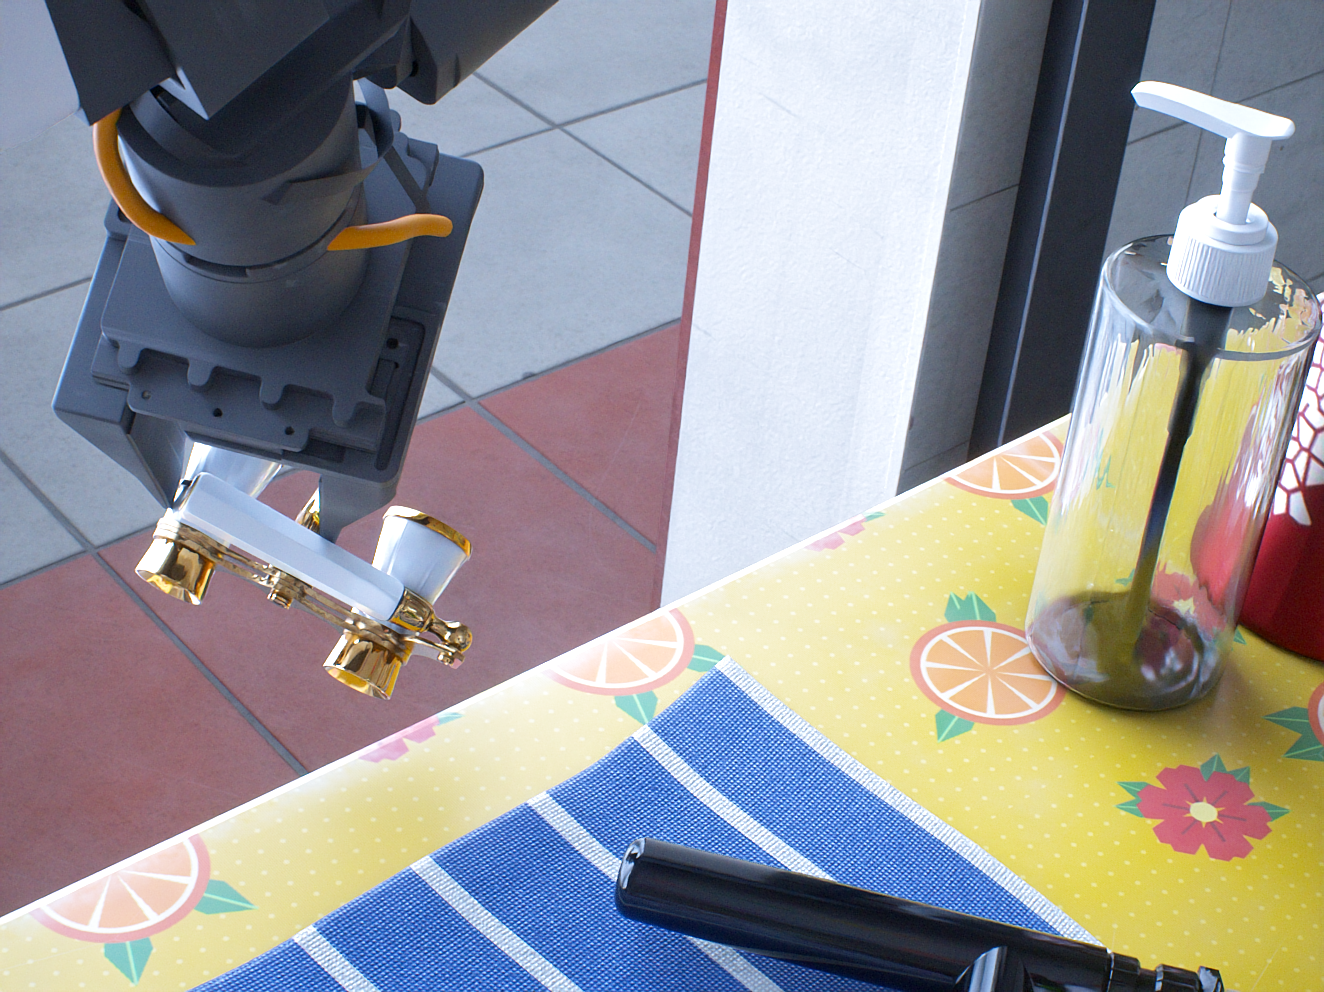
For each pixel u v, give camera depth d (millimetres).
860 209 1598
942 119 1511
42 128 492
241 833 716
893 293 1601
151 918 684
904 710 792
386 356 657
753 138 1657
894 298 1602
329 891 701
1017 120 1537
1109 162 1490
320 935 684
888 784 760
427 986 674
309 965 675
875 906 678
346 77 549
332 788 736
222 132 538
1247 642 838
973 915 683
